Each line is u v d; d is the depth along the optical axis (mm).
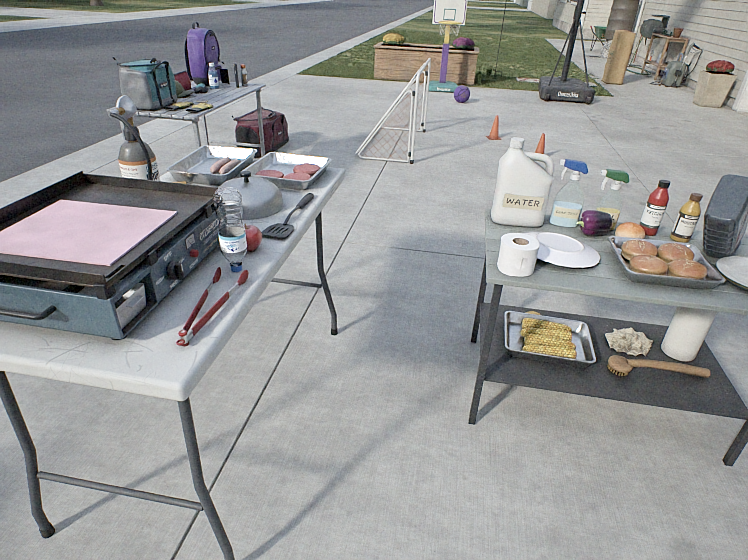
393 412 1814
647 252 1524
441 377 1985
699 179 4239
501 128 5509
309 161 1859
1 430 1678
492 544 1399
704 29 8062
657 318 2403
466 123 5648
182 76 3348
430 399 1878
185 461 1599
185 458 1609
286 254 1314
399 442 1697
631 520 1479
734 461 1647
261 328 2218
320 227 1904
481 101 6754
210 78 3436
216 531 1205
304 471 1583
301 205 1513
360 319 2304
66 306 900
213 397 1845
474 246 2993
